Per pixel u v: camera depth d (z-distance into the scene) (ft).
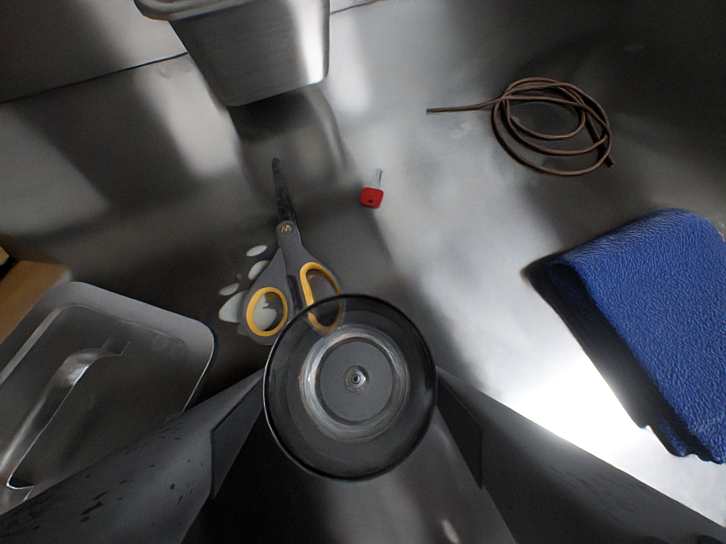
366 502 0.642
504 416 0.309
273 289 0.800
